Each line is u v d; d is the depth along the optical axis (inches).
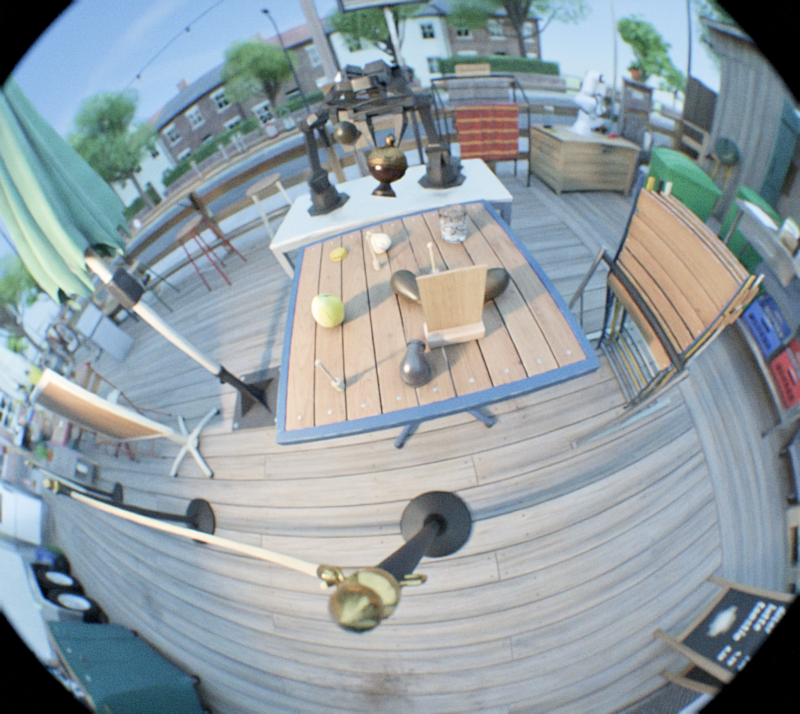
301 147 77.09
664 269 18.45
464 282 15.88
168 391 68.92
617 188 72.82
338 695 19.20
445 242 28.44
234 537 40.81
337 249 31.44
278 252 40.74
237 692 16.67
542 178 82.83
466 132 68.00
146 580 33.44
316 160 34.77
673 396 35.35
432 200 35.81
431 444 45.06
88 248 18.22
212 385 64.68
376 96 15.32
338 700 18.34
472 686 18.11
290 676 21.82
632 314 25.60
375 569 8.43
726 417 26.86
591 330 48.69
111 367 93.27
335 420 19.91
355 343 23.47
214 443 54.35
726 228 39.87
